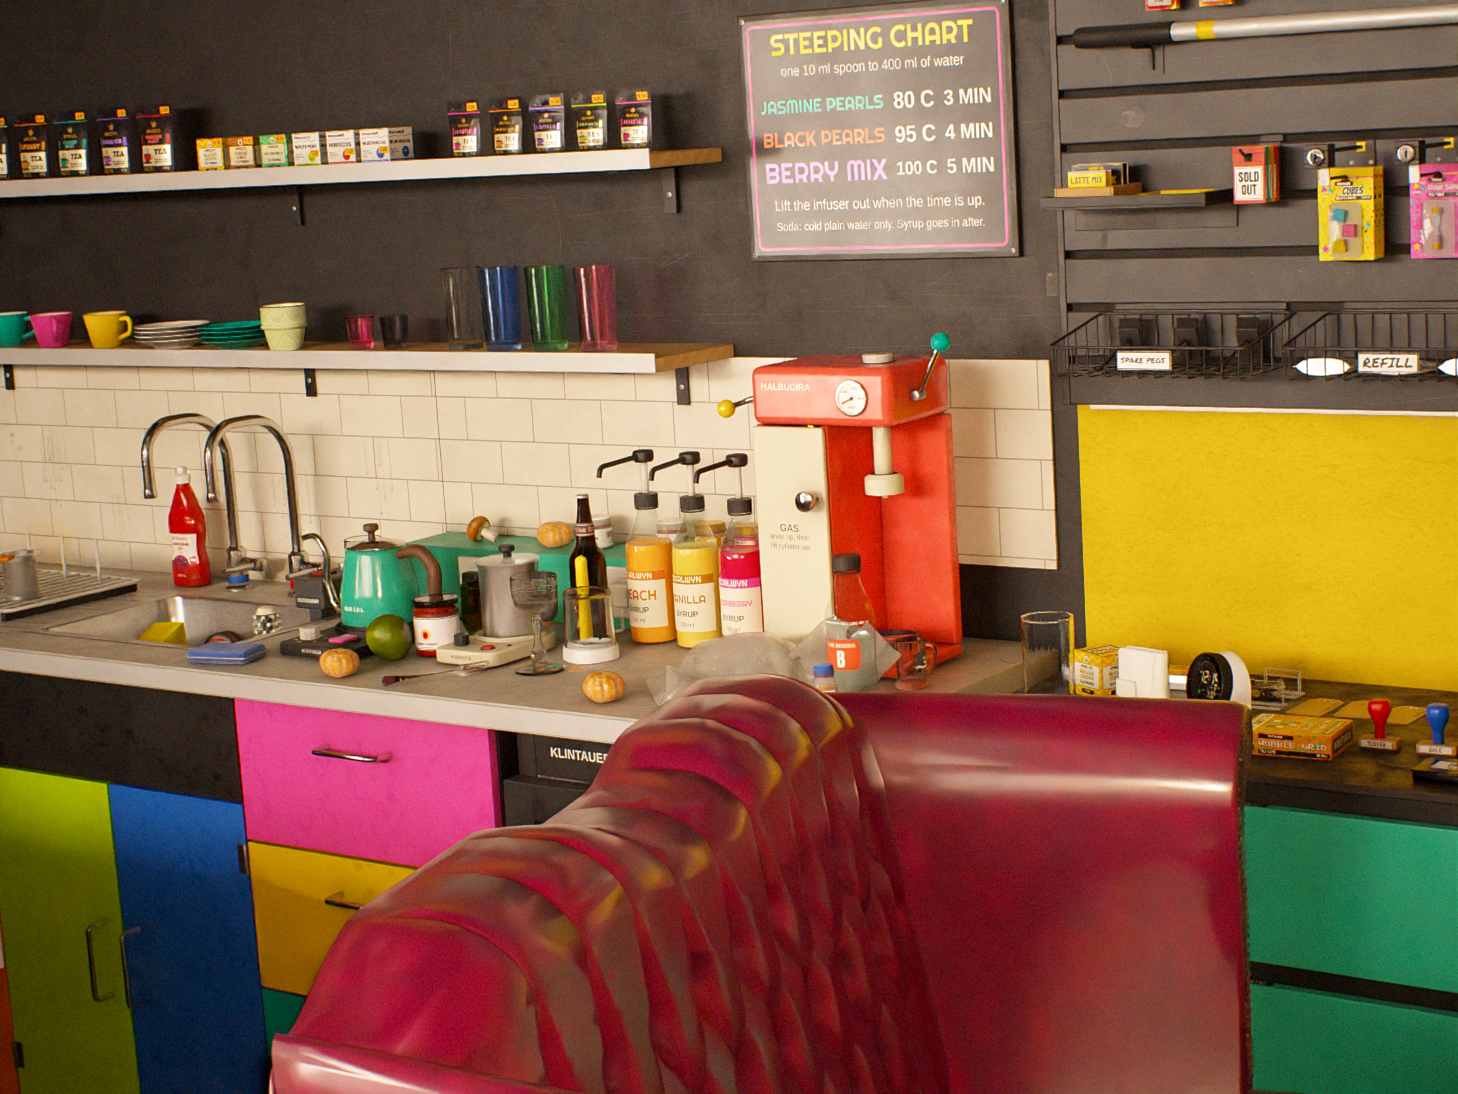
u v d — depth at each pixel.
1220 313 3.547
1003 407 3.795
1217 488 3.625
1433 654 3.480
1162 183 3.572
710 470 3.808
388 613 4.097
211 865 4.106
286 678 3.911
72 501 5.062
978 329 3.807
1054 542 3.784
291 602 4.539
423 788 3.799
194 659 4.059
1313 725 3.216
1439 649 3.474
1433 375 3.268
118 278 4.884
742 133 3.993
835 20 3.845
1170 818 2.800
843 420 3.615
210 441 4.406
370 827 3.878
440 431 4.459
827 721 2.723
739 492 3.869
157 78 4.729
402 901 2.045
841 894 2.652
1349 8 3.374
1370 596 3.519
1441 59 3.314
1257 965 3.216
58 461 5.066
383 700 3.785
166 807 4.146
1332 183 3.366
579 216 4.209
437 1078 1.829
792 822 2.555
